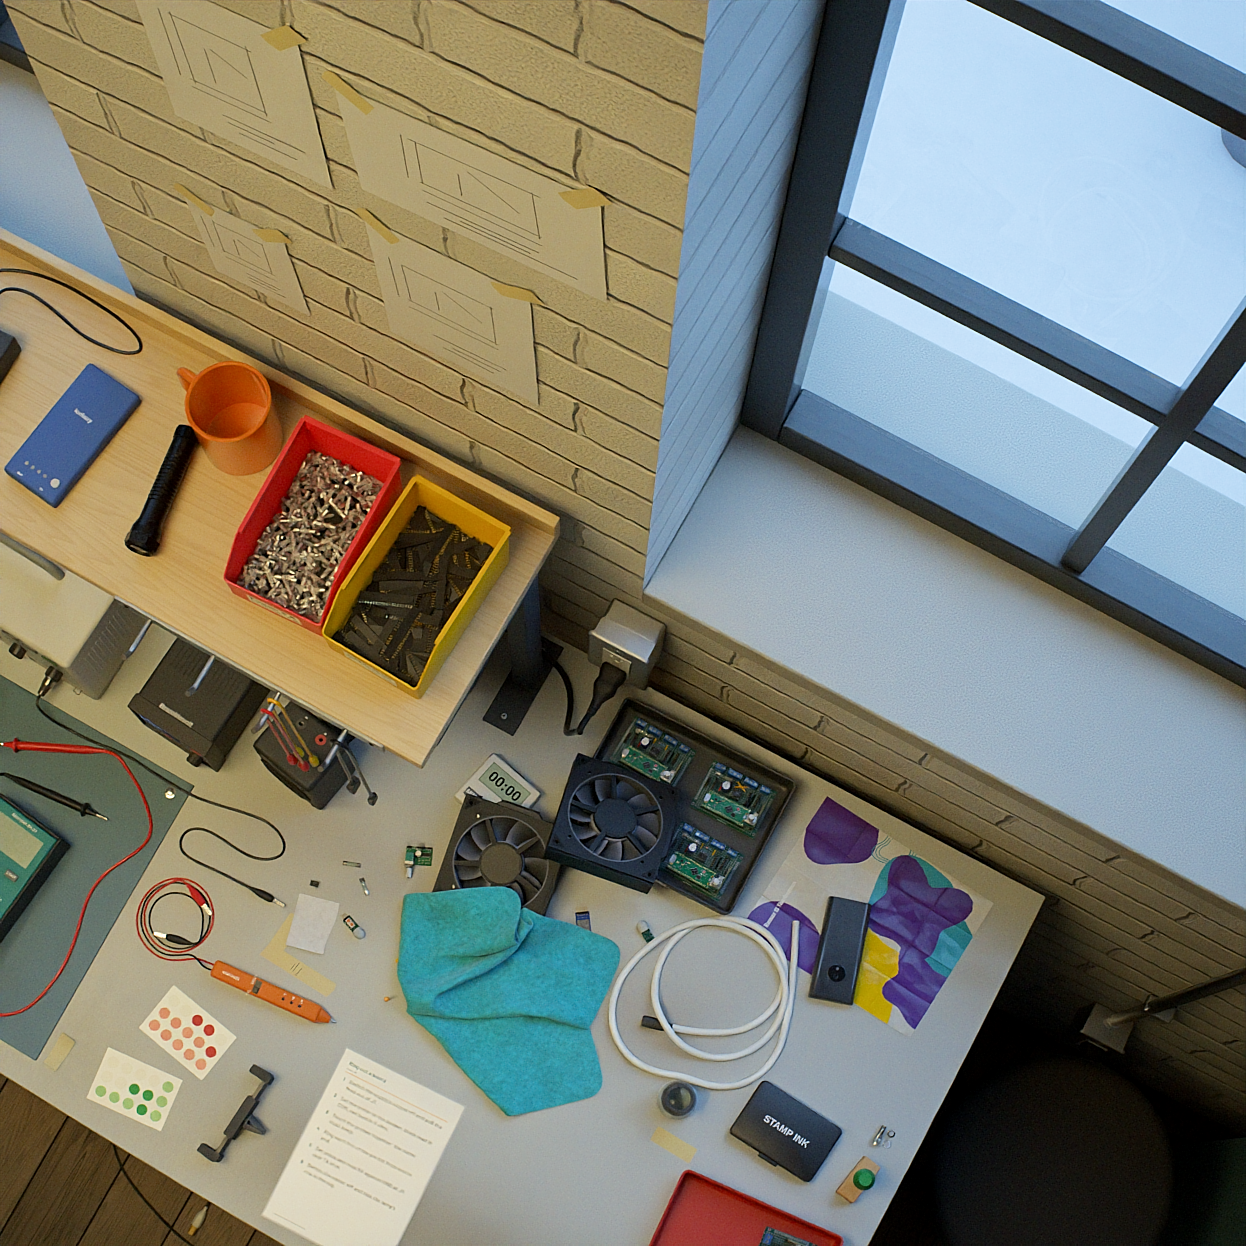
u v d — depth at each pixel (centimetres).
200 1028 214.2
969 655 202.2
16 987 214.7
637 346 148.5
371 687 184.5
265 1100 212.2
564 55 115.0
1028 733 200.0
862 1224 209.7
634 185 125.5
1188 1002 241.5
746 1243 208.6
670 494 186.5
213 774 222.4
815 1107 213.3
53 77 158.1
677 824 221.6
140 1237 292.6
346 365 187.1
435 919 216.9
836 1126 211.3
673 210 125.9
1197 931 211.2
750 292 169.7
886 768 216.3
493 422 180.5
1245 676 198.7
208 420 190.3
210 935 217.2
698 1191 210.1
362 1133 211.4
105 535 188.2
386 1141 211.2
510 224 139.7
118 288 192.5
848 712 204.9
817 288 173.3
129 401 190.5
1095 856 205.7
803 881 220.3
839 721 209.4
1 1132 296.5
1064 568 199.9
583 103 119.1
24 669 225.4
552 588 220.1
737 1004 216.4
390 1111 212.1
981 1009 216.7
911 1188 288.7
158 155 162.3
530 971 215.6
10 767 221.8
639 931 218.5
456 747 224.0
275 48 132.5
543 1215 209.4
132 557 187.6
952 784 208.9
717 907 218.9
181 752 223.0
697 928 218.7
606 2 107.4
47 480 188.0
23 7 147.8
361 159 142.3
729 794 222.4
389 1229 208.5
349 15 123.5
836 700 202.5
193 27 135.8
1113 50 123.3
